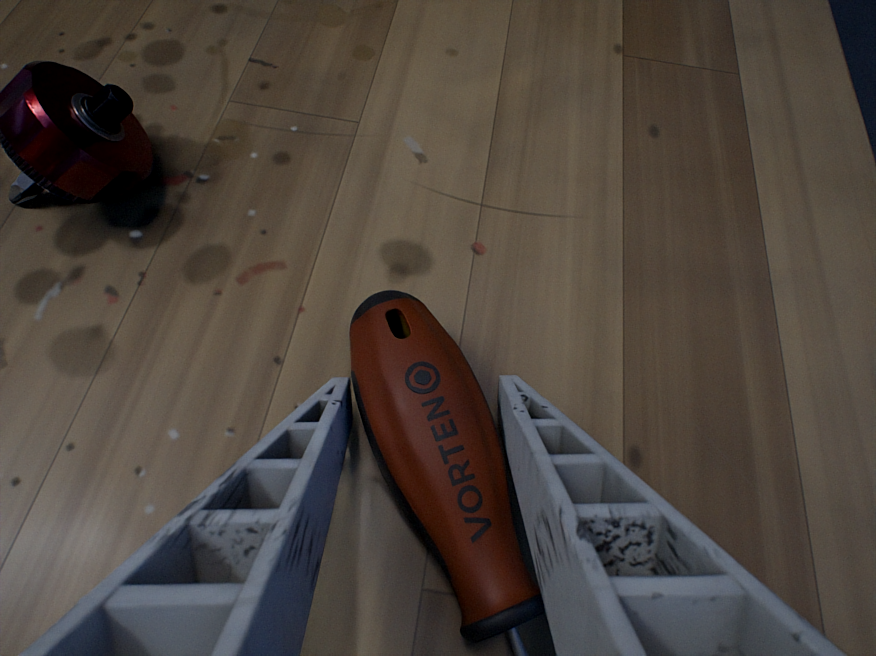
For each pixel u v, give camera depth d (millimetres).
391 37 205
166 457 129
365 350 122
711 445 139
